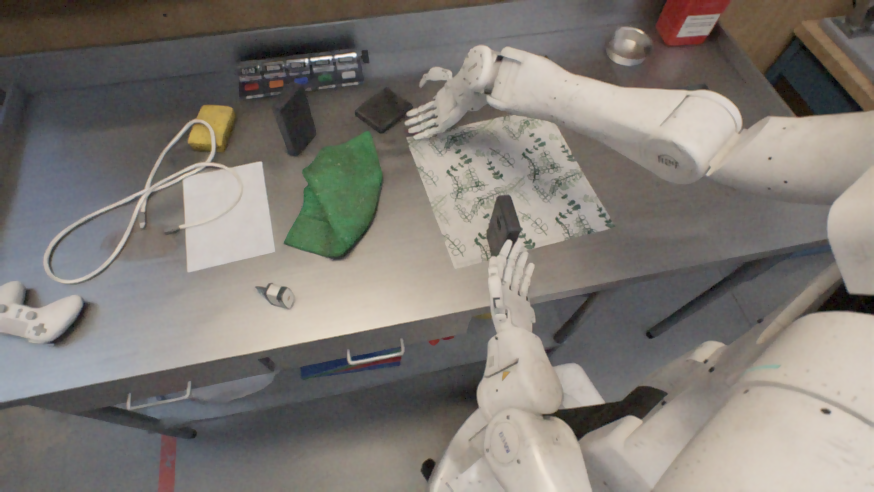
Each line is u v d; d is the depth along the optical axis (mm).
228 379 921
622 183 1010
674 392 503
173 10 1000
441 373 1649
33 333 774
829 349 226
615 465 516
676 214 974
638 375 1666
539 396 561
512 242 801
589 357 1693
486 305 862
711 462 210
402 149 1038
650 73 1184
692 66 1202
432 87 1136
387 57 1184
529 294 876
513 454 529
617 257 920
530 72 712
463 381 1637
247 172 993
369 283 877
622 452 487
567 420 867
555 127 1083
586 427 745
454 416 1579
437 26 1161
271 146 1031
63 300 805
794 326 260
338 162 963
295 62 1084
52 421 1534
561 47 1223
